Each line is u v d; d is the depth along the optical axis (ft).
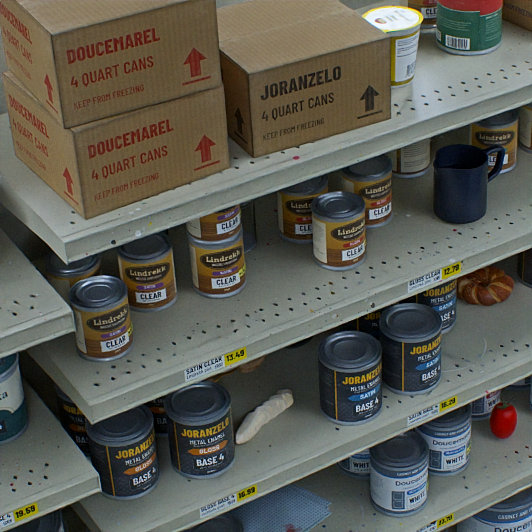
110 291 6.906
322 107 6.739
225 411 7.416
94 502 7.462
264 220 7.982
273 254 7.687
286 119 6.678
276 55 6.596
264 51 6.638
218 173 6.608
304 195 7.591
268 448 7.753
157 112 6.264
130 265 7.148
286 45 6.681
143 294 7.225
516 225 7.808
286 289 7.403
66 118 6.057
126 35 6.002
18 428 7.153
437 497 8.680
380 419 7.909
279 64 6.518
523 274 8.892
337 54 6.631
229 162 6.620
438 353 8.014
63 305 6.407
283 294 7.367
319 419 7.936
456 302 8.578
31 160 6.661
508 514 9.080
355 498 8.711
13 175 6.694
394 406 7.997
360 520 8.549
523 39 7.665
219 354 6.969
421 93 7.185
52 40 5.850
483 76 7.313
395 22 7.095
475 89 7.194
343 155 6.809
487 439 9.103
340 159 6.810
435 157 7.767
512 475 8.808
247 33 6.820
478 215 7.827
